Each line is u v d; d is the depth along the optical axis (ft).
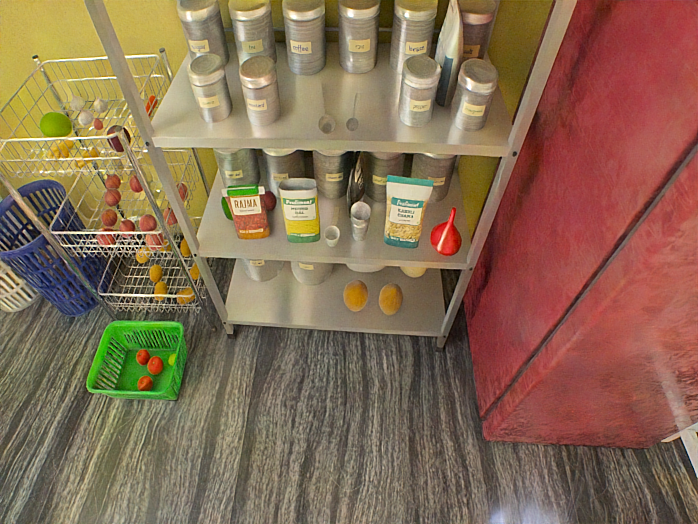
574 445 3.806
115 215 3.997
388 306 4.212
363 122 2.664
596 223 2.143
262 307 4.533
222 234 3.658
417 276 4.668
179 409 4.305
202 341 4.760
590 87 2.221
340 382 4.427
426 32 2.741
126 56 3.401
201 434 4.150
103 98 3.892
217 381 4.474
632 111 1.860
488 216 2.937
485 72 2.380
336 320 4.410
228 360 4.613
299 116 2.726
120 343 4.561
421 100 2.464
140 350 4.552
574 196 2.376
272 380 4.463
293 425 4.179
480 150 2.527
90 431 4.189
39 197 4.633
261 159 4.234
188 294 4.523
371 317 4.417
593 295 2.153
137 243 5.267
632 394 2.840
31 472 3.962
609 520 3.573
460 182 4.335
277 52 3.244
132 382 4.475
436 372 4.453
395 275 4.721
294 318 4.440
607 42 2.062
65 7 3.249
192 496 3.820
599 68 2.134
